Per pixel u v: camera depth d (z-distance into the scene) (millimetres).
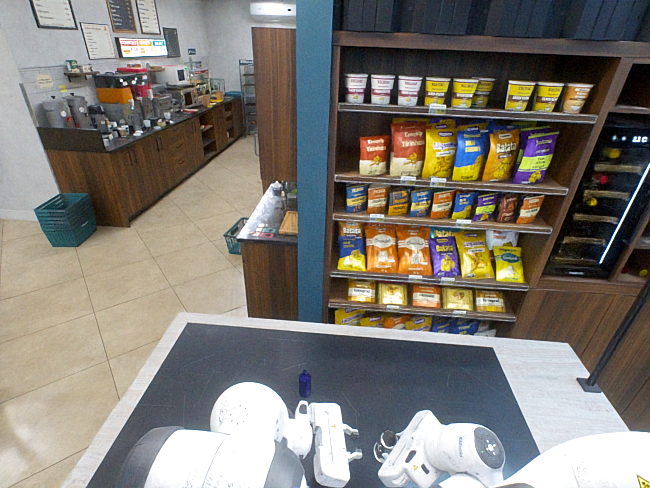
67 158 3689
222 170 5973
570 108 1280
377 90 1298
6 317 2714
